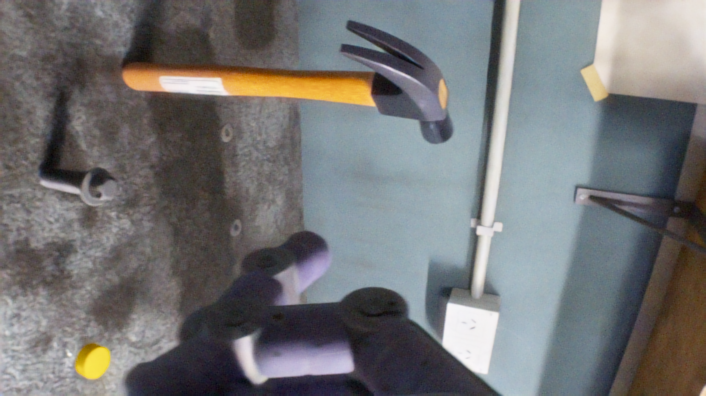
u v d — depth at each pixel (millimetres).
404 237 729
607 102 554
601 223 609
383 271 766
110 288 388
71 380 353
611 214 600
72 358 353
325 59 671
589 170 592
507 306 707
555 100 577
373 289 76
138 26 377
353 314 71
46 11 292
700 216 519
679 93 516
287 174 691
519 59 576
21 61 281
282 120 652
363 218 744
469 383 57
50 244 324
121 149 382
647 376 610
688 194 553
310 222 784
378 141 687
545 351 710
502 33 556
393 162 691
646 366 623
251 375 70
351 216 751
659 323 607
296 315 71
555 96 576
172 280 470
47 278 324
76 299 353
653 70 519
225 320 70
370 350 65
